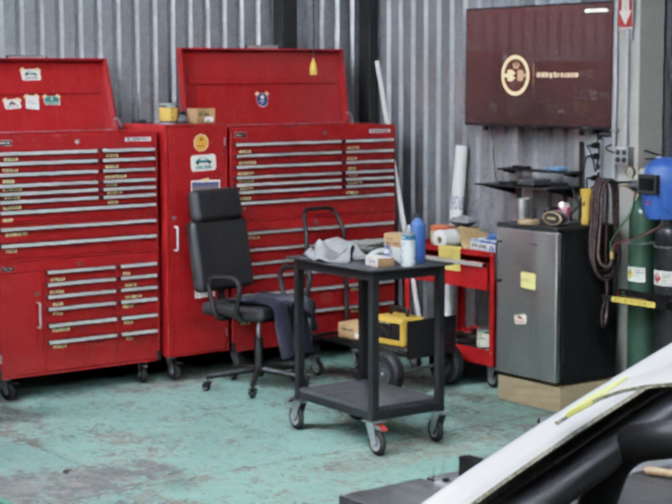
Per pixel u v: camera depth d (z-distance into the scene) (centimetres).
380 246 798.2
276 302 878.1
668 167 776.0
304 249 981.8
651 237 827.1
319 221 987.0
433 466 728.7
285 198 1006.8
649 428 149.3
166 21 991.5
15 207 865.4
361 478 707.3
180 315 931.2
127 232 909.2
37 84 932.3
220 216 919.0
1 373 868.7
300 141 970.1
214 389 910.1
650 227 826.4
